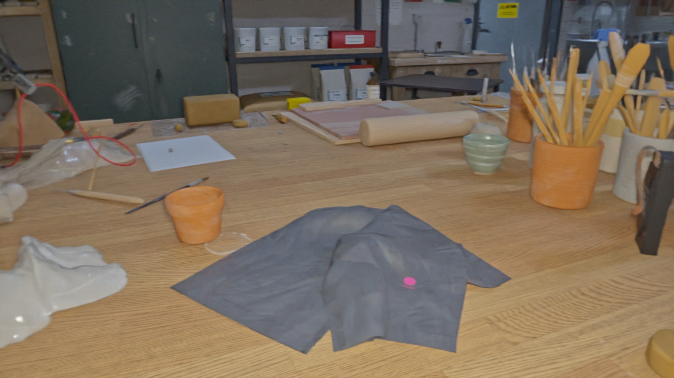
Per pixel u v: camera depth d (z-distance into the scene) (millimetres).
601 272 514
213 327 428
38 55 2499
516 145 1046
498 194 751
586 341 403
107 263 543
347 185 798
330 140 1077
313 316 441
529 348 396
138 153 1007
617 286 486
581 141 644
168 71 2329
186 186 785
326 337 414
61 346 401
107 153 942
